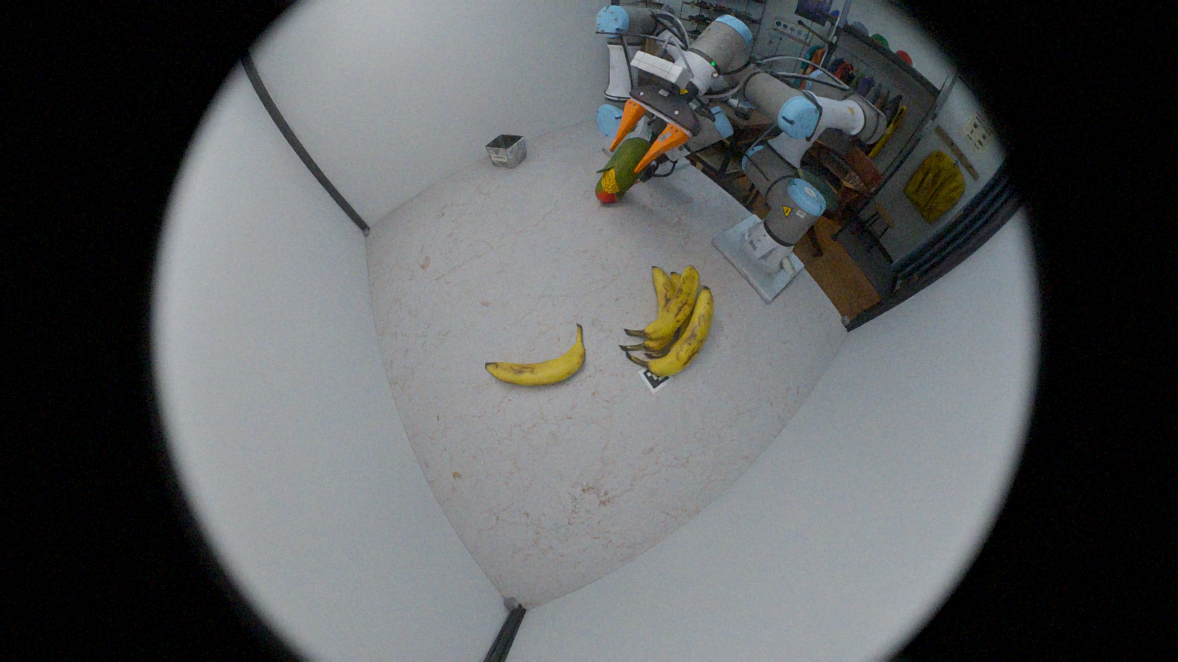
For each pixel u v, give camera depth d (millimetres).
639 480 384
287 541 69
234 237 109
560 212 595
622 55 343
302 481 135
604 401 434
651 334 425
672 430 415
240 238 122
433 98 441
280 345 186
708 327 402
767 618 95
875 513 104
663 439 409
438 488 367
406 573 181
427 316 494
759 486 306
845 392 314
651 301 505
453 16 266
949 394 97
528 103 620
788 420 411
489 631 194
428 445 396
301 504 115
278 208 215
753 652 68
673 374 422
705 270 534
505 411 426
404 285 524
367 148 426
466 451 397
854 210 1792
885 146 1058
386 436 340
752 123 912
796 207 364
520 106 615
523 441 408
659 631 146
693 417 422
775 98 205
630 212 595
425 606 158
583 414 426
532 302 504
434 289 518
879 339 318
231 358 94
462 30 315
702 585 188
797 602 90
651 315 494
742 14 1096
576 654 145
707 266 538
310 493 136
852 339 430
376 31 184
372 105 343
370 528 187
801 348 466
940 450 76
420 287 521
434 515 321
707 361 459
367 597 105
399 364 453
